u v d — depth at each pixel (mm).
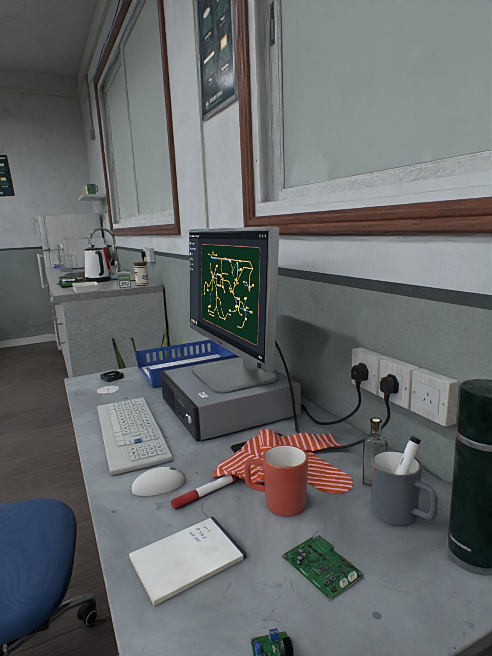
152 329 2577
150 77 2332
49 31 3623
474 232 692
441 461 840
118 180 3722
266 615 555
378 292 933
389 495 695
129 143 2955
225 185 1578
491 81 712
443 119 802
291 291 1260
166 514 760
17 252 4778
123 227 3501
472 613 545
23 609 939
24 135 4598
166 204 2391
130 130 2900
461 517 604
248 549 669
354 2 962
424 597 571
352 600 571
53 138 4719
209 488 808
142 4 2260
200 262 1235
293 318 1271
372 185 976
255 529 712
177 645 520
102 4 2904
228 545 668
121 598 590
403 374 861
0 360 4384
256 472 865
